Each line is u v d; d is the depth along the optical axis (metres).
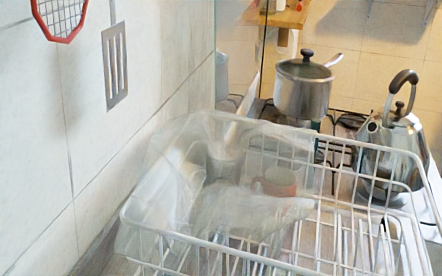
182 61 0.873
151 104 0.737
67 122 0.492
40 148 0.449
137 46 0.652
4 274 0.418
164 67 0.776
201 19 0.969
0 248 0.407
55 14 0.445
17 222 0.427
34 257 0.462
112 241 0.621
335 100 2.088
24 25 0.401
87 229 0.570
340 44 1.990
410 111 0.892
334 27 1.973
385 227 0.715
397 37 1.904
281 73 1.117
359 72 2.007
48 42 0.440
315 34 2.010
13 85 0.397
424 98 1.957
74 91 0.498
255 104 1.315
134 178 0.704
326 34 1.994
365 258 0.665
